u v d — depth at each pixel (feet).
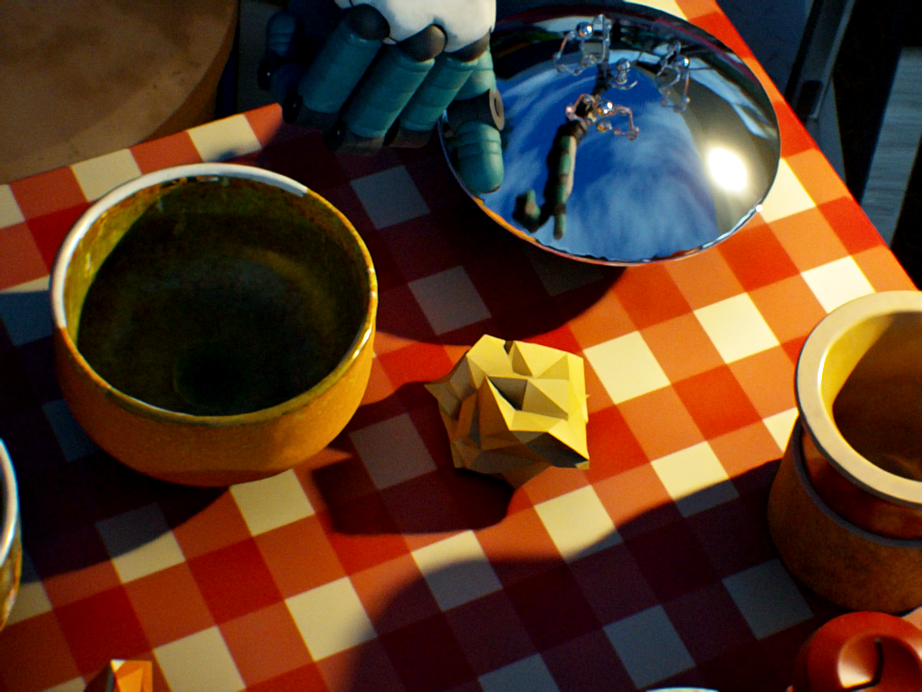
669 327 3.415
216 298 3.292
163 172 3.161
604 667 3.083
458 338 3.359
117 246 3.206
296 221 3.222
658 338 3.401
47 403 3.216
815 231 3.550
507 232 3.480
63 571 3.071
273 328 3.277
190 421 2.945
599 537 3.196
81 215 3.105
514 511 3.204
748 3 7.223
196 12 4.907
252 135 3.529
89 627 3.029
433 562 3.144
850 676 2.865
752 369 3.389
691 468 3.278
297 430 3.019
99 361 3.196
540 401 3.167
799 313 3.457
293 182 3.178
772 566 3.202
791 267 3.505
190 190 3.196
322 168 3.509
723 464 3.289
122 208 3.153
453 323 3.373
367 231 3.450
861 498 3.016
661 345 3.394
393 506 3.186
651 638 3.116
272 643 3.047
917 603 3.182
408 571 3.131
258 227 3.265
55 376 3.242
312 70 2.748
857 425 3.255
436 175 3.526
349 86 2.752
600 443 3.285
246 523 3.144
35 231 3.380
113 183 3.446
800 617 3.161
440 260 3.436
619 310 3.422
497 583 3.137
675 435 3.307
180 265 3.287
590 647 3.098
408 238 3.452
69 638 3.017
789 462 3.120
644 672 3.086
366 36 2.698
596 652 3.095
